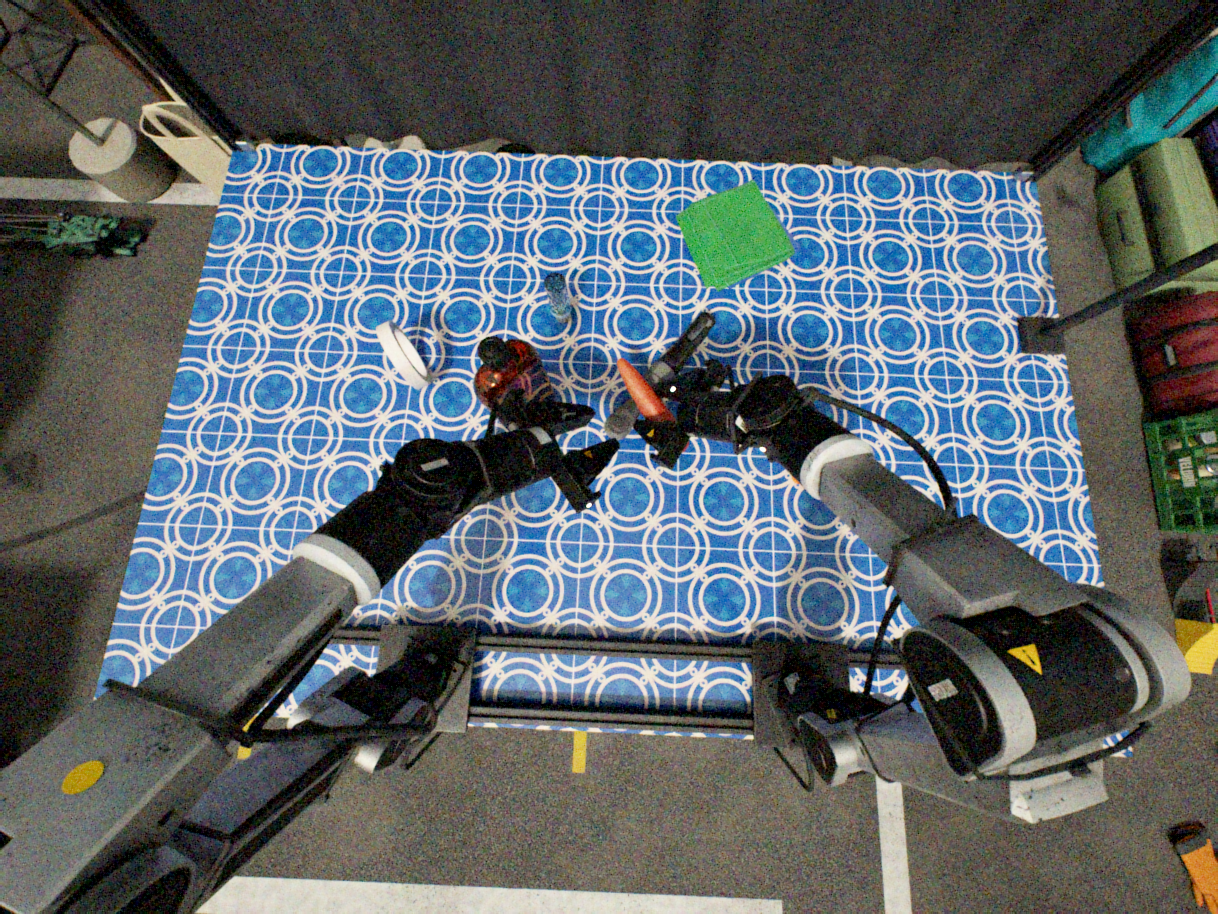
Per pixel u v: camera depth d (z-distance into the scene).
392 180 0.734
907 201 0.728
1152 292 1.619
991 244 0.713
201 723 0.195
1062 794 0.214
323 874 1.318
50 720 1.400
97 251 1.645
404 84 0.647
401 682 0.471
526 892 1.310
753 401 0.404
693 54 0.589
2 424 1.589
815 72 0.614
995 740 0.191
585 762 1.379
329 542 0.261
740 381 0.666
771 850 1.332
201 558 0.613
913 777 0.300
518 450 0.386
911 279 0.700
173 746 0.186
